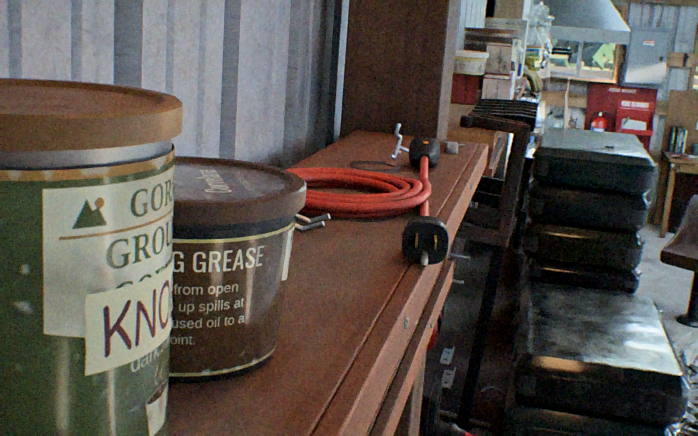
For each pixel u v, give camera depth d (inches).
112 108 11.06
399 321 19.83
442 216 29.97
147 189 10.82
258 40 38.46
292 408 15.07
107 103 11.51
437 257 24.07
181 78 30.79
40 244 9.94
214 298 15.25
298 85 45.57
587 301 81.92
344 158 39.96
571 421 68.15
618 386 66.53
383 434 28.54
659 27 326.79
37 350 10.21
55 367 10.35
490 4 177.46
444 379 94.17
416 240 23.37
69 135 9.73
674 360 68.95
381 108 48.65
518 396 68.84
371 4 47.62
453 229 31.45
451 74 51.86
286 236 16.15
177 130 11.30
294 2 44.17
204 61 32.71
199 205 14.51
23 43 21.28
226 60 36.09
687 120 332.41
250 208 14.91
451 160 41.43
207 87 33.27
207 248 14.90
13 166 9.68
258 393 15.55
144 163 10.68
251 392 15.57
